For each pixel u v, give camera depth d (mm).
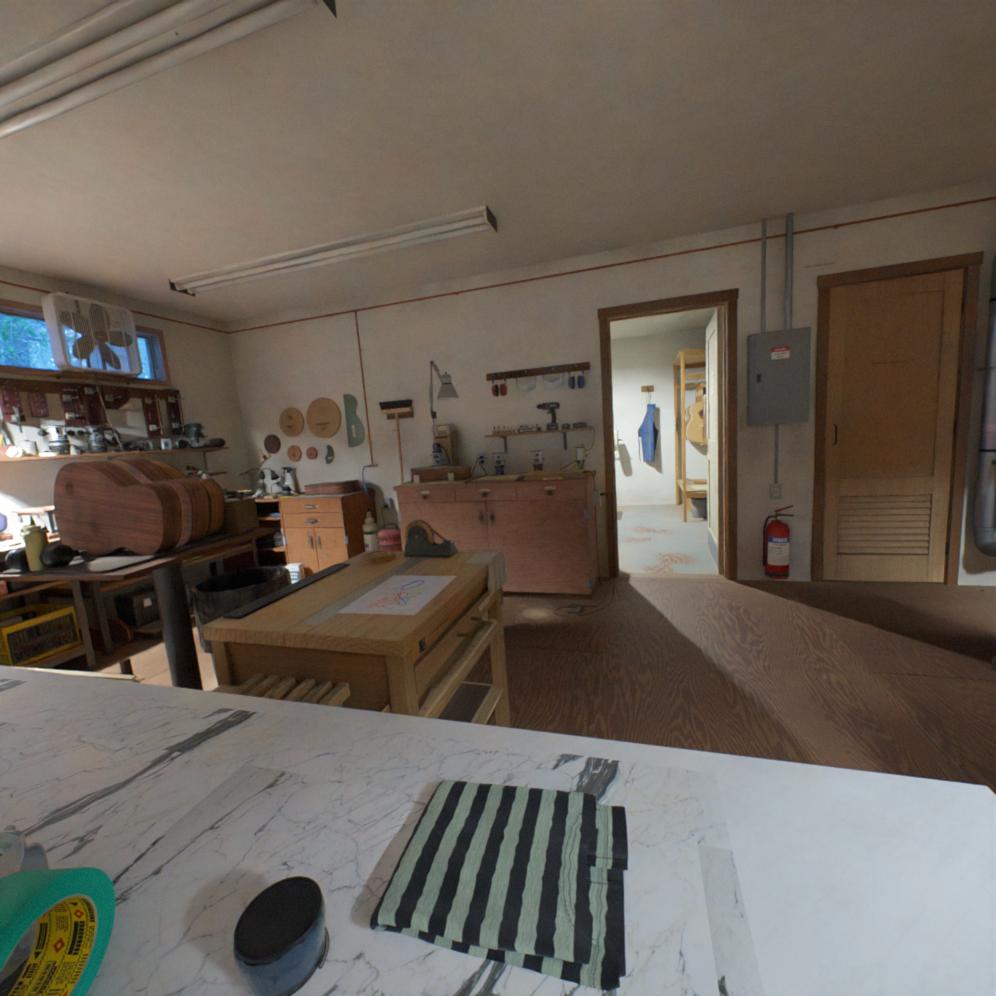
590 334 3464
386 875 443
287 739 663
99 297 3378
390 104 1746
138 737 694
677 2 1409
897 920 375
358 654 1003
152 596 3189
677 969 350
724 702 1952
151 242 2711
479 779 559
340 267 3293
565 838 459
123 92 1599
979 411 2861
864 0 1449
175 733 698
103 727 727
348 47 1484
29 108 1614
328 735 666
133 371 3537
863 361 3008
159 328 3795
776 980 341
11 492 2878
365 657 998
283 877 449
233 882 448
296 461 4416
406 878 421
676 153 2197
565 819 482
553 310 3516
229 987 359
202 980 366
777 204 2803
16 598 2864
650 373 6636
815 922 378
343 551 3834
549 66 1620
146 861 478
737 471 3315
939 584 3060
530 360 3626
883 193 2759
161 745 671
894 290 2894
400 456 4000
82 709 786
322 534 3870
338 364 4135
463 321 3736
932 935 363
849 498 3156
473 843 457
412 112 1797
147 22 1293
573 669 2311
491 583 1488
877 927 371
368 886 434
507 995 341
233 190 2239
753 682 2084
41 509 2640
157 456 3751
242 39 1428
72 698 825
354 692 1023
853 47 1633
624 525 5602
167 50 1395
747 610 2869
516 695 2117
